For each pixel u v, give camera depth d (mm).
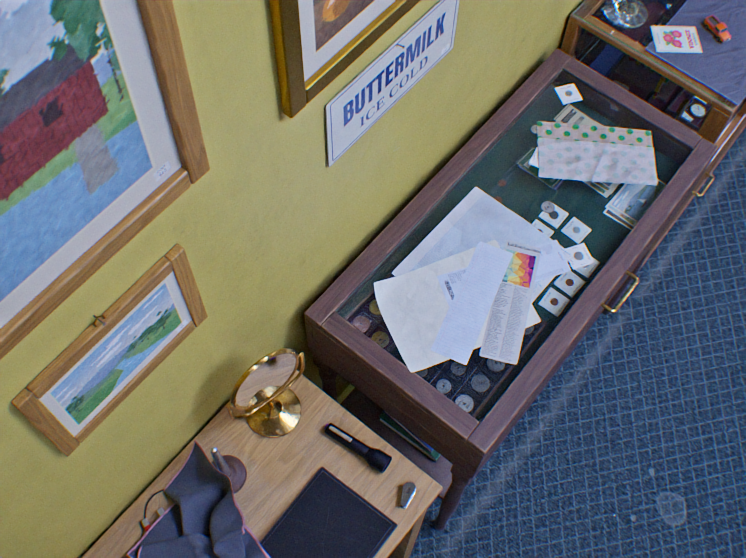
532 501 2514
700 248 2915
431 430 1785
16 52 783
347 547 1662
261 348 1815
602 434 2610
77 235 1034
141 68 945
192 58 1024
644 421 2630
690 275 2866
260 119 1242
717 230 2949
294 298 1796
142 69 947
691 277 2863
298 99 1249
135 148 1025
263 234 1485
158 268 1237
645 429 2618
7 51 773
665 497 2520
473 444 1673
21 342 1086
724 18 2136
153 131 1034
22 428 1213
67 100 879
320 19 1191
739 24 2128
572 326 1790
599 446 2592
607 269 1853
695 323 2784
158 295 1285
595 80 2095
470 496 2520
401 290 1833
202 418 1780
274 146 1326
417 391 1722
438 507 2505
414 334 1787
